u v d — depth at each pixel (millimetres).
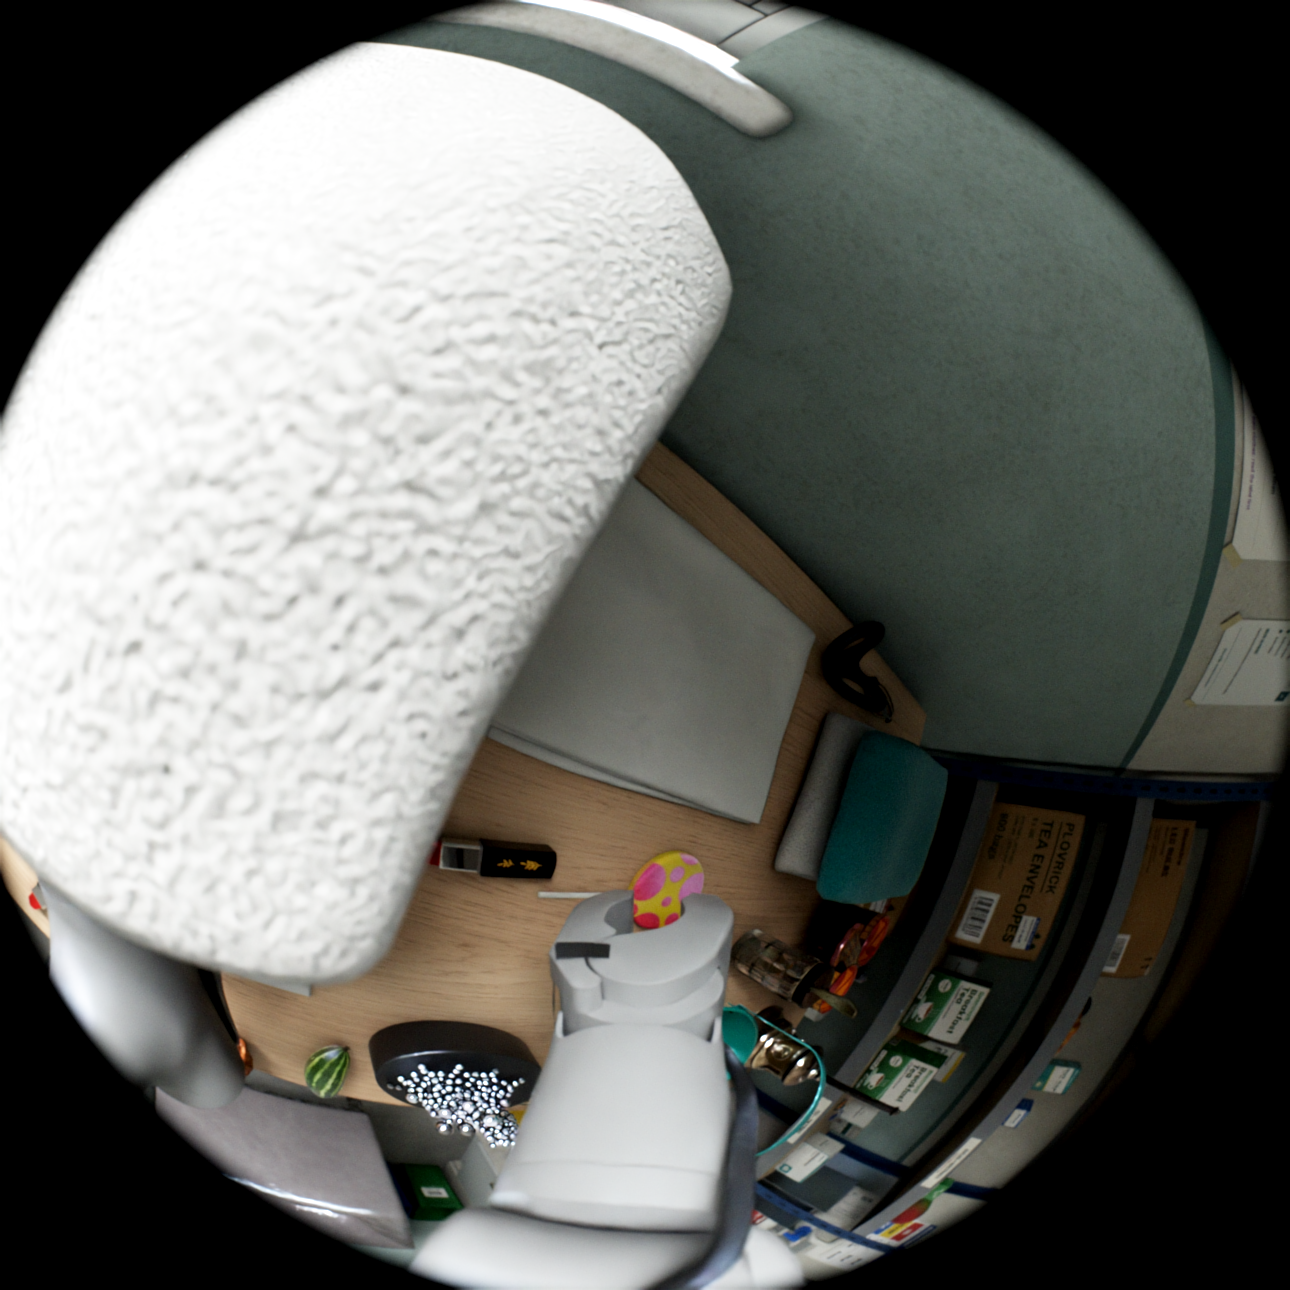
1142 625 184
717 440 303
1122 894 277
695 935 160
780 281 157
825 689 408
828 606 410
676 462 308
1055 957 475
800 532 368
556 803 261
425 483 52
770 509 357
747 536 346
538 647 250
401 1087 147
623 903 207
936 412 185
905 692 524
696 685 314
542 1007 249
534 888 251
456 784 74
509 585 71
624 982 123
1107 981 277
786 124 60
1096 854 531
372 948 53
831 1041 827
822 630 404
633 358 82
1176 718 208
